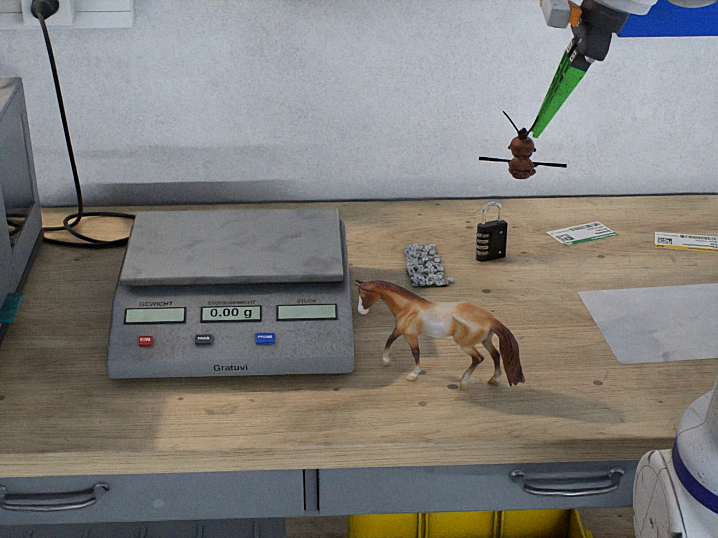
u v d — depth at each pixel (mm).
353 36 2135
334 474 1684
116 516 1701
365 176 2263
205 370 1711
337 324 1743
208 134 2209
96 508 1693
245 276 1773
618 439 1609
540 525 2350
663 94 2213
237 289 1787
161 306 1757
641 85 2203
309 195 2276
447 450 1604
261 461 1598
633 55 2175
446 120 2217
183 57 2139
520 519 2341
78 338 1828
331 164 2248
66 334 1838
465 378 1697
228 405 1674
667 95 2214
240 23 2115
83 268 2023
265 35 2127
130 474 1668
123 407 1669
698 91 2213
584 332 1844
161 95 2170
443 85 2185
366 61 2158
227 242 1866
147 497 1688
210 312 1750
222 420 1643
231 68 2152
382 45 2145
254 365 1711
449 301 1927
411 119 2213
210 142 2217
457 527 2343
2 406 1671
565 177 2282
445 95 2195
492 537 2354
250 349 1714
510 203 2246
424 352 1794
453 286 1970
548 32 2148
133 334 1726
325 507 1711
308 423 1637
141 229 1905
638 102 2218
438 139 2234
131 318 1741
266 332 1733
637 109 2224
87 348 1803
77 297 1937
